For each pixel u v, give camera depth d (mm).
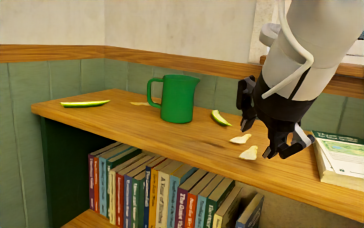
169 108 631
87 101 758
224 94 769
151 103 668
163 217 775
